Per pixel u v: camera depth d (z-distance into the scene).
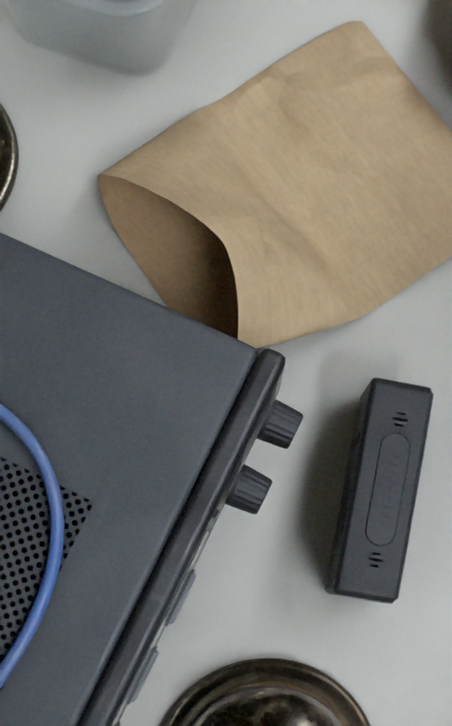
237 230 0.513
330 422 0.549
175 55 0.588
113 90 0.585
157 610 0.456
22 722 0.449
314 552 0.537
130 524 0.465
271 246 0.523
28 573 0.461
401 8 0.593
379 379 0.503
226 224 0.512
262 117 0.578
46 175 0.575
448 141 0.570
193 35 0.591
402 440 0.496
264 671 0.516
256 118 0.578
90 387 0.476
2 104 0.584
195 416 0.474
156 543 0.463
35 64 0.588
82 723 0.448
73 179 0.575
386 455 0.495
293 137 0.574
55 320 0.482
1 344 0.480
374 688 0.524
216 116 0.576
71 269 0.487
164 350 0.479
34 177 0.575
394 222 0.560
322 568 0.536
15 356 0.479
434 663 0.526
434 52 0.588
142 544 0.463
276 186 0.570
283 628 0.530
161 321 0.482
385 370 0.554
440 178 0.562
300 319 0.531
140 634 0.454
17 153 0.573
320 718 0.485
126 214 0.565
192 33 0.591
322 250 0.561
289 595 0.533
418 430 0.497
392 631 0.529
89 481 0.469
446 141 0.570
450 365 0.554
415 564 0.536
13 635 0.456
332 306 0.542
